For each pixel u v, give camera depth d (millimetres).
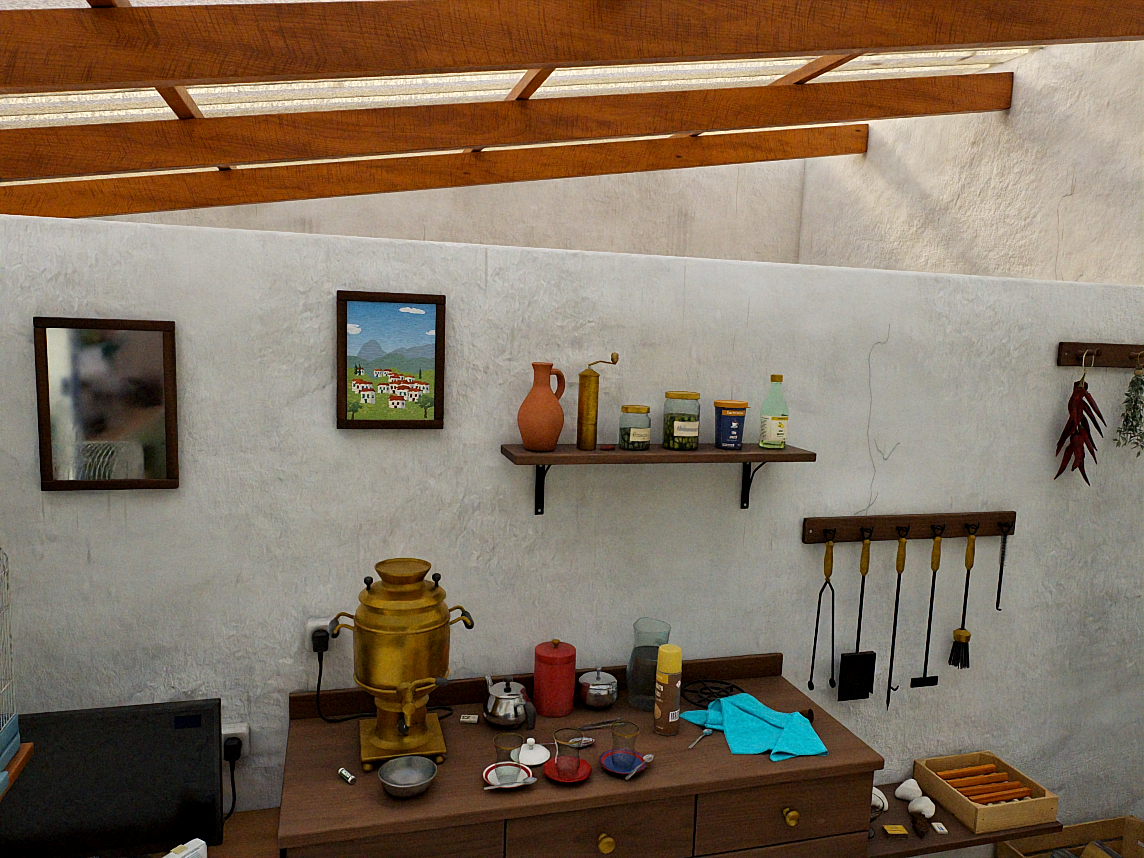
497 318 1979
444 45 1905
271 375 1856
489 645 2080
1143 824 2713
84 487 1761
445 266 1929
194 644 1885
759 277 2150
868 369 2275
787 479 2252
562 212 4713
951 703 2510
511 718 1912
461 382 1976
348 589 1966
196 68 1773
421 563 1817
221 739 1740
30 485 1752
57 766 1642
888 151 4320
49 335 1707
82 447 1753
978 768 2463
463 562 2034
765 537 2257
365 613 1725
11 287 1695
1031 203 3435
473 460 2008
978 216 3717
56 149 2599
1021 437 2450
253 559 1897
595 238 4785
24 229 1689
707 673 2230
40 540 1771
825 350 2232
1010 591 2516
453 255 1931
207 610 1883
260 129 2751
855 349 2256
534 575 2089
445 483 1997
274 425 1871
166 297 1777
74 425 1743
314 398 1887
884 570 2379
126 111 2770
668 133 3165
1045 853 2666
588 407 1953
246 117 2735
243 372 1839
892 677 2436
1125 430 2515
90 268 1730
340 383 1876
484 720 1973
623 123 3084
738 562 2244
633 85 3233
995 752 2583
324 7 1826
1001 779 2427
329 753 1799
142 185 3559
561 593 2116
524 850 1663
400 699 1734
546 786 1703
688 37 2060
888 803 2373
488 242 4621
